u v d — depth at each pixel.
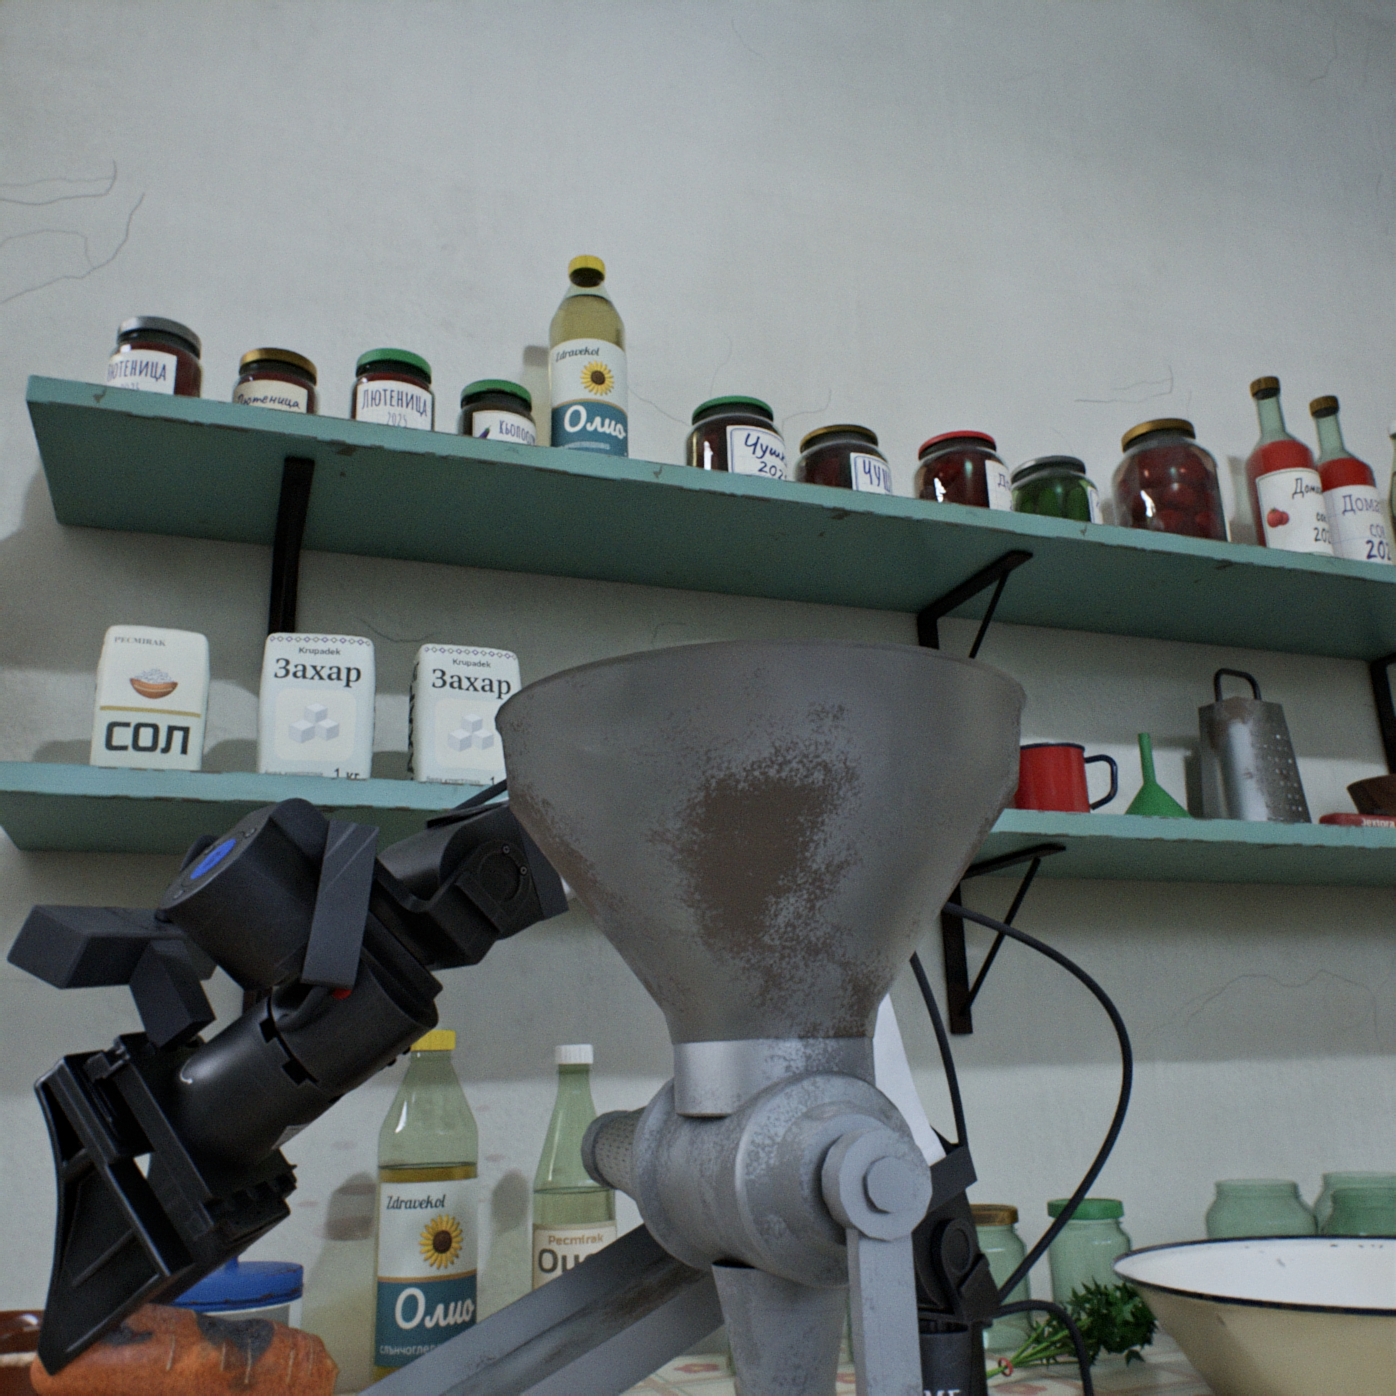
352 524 1.193
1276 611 1.504
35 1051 1.055
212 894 0.520
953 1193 0.773
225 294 1.295
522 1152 1.165
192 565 1.209
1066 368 1.668
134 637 1.042
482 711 1.115
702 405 1.287
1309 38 2.050
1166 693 1.575
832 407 1.519
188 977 0.592
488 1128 1.161
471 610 1.292
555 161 1.479
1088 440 1.646
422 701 1.102
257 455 1.059
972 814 0.453
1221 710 1.471
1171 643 1.600
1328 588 1.436
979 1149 1.322
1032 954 1.408
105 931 0.546
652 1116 0.496
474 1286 0.974
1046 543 1.288
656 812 0.426
